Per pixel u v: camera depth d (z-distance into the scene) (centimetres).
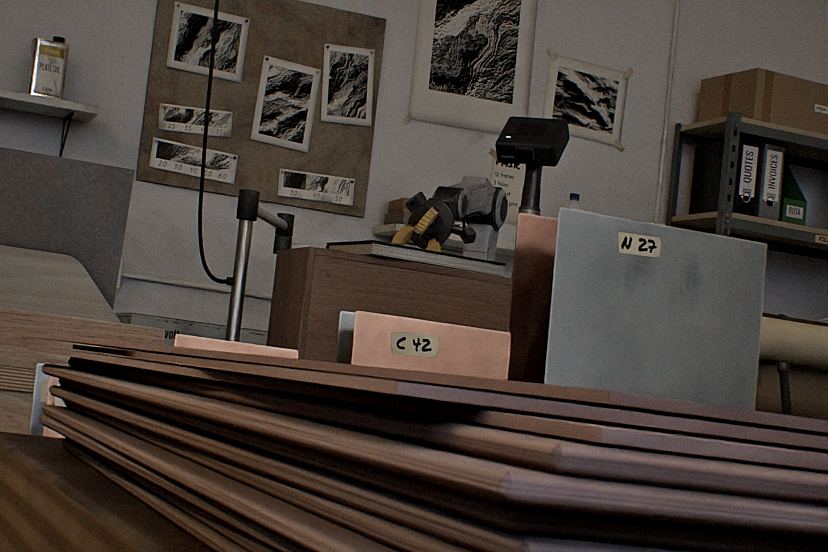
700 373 205.7
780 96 533.8
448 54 534.9
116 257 235.5
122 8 498.5
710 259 207.3
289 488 25.5
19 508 46.6
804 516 17.3
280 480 26.3
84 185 232.3
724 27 571.6
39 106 473.3
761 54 576.6
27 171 229.4
